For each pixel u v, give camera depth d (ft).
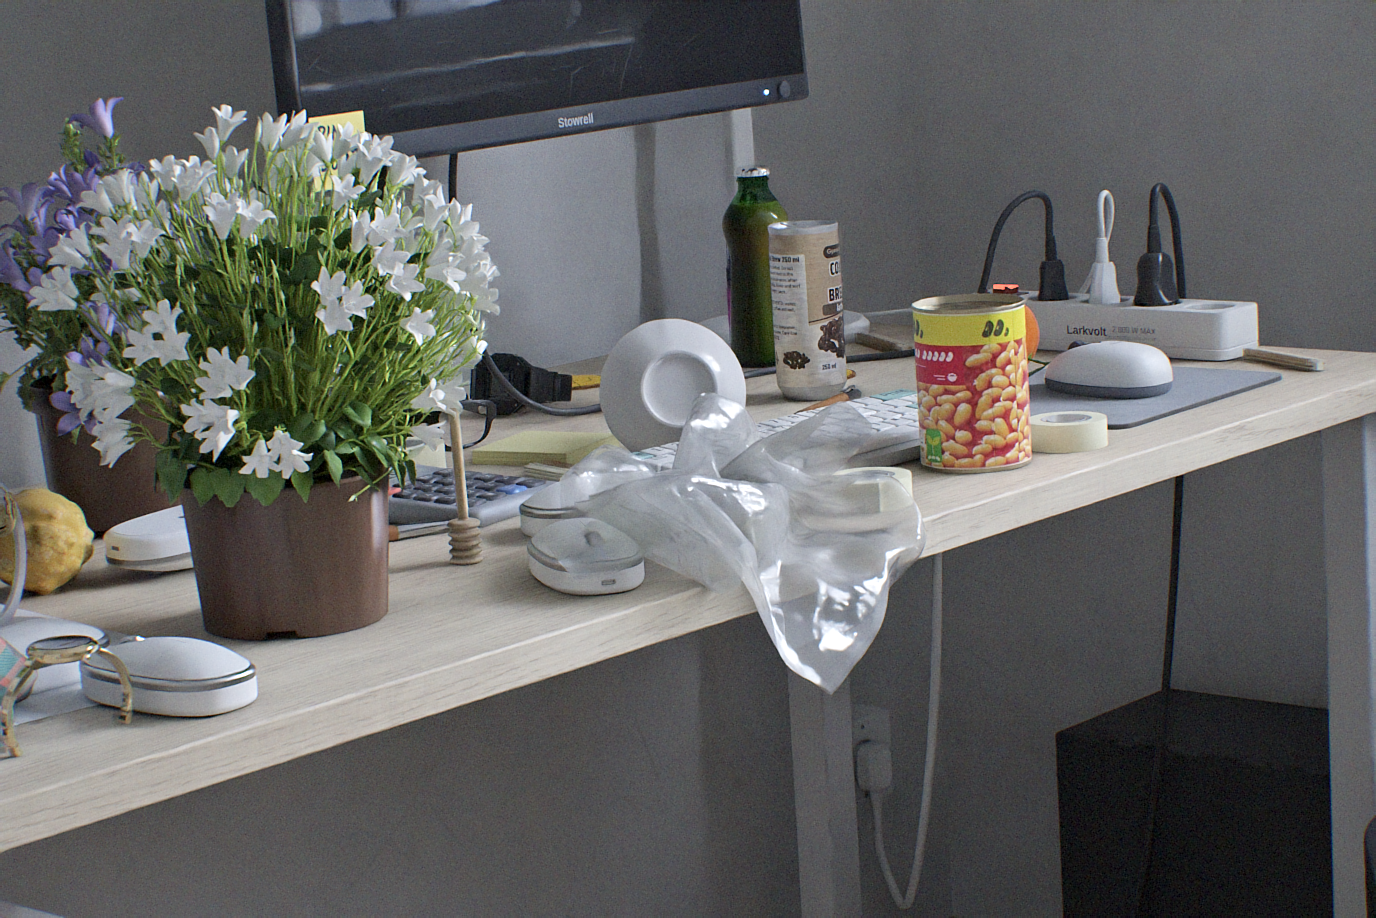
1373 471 8.628
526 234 9.392
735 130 9.579
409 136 7.858
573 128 8.259
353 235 6.043
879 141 10.517
